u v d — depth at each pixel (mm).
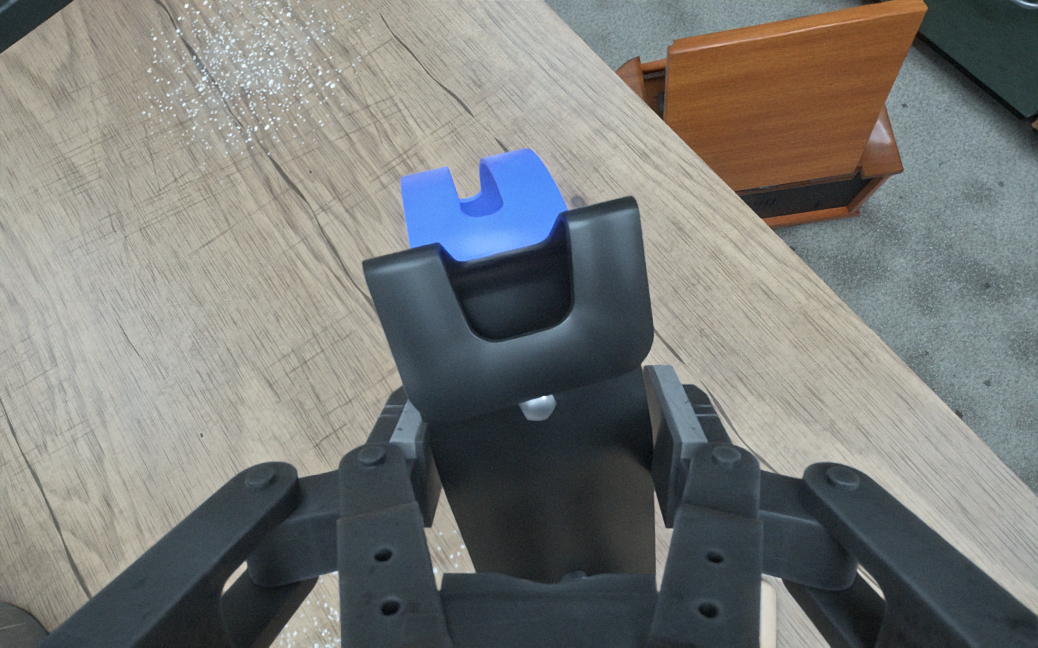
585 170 361
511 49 388
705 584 72
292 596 102
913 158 1228
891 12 763
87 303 387
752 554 76
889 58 819
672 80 828
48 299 391
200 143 404
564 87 376
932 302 1156
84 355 378
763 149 952
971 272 1160
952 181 1206
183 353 369
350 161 385
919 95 1257
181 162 403
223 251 382
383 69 398
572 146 366
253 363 361
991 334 1128
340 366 353
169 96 417
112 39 436
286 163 391
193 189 396
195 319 373
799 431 310
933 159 1221
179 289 380
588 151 363
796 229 1226
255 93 408
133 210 399
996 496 291
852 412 308
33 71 440
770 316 325
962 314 1144
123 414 365
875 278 1182
